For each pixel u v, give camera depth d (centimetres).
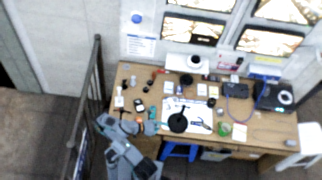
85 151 222.1
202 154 285.7
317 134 279.0
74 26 221.2
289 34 196.7
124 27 214.7
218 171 297.1
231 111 239.6
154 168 186.9
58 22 218.9
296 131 238.0
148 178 185.6
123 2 194.3
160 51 235.1
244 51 215.1
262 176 300.0
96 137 282.8
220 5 180.0
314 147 272.3
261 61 235.1
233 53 227.4
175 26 198.9
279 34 197.1
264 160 289.7
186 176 291.0
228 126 225.7
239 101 244.9
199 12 196.2
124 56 244.8
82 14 209.7
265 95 239.8
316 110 344.7
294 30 202.9
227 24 202.6
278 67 237.8
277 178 300.9
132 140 240.3
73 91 307.2
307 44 213.8
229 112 239.0
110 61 255.8
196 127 229.3
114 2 197.5
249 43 207.2
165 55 238.9
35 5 206.0
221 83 251.2
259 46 209.0
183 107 204.0
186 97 239.5
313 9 176.6
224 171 297.9
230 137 228.8
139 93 237.5
